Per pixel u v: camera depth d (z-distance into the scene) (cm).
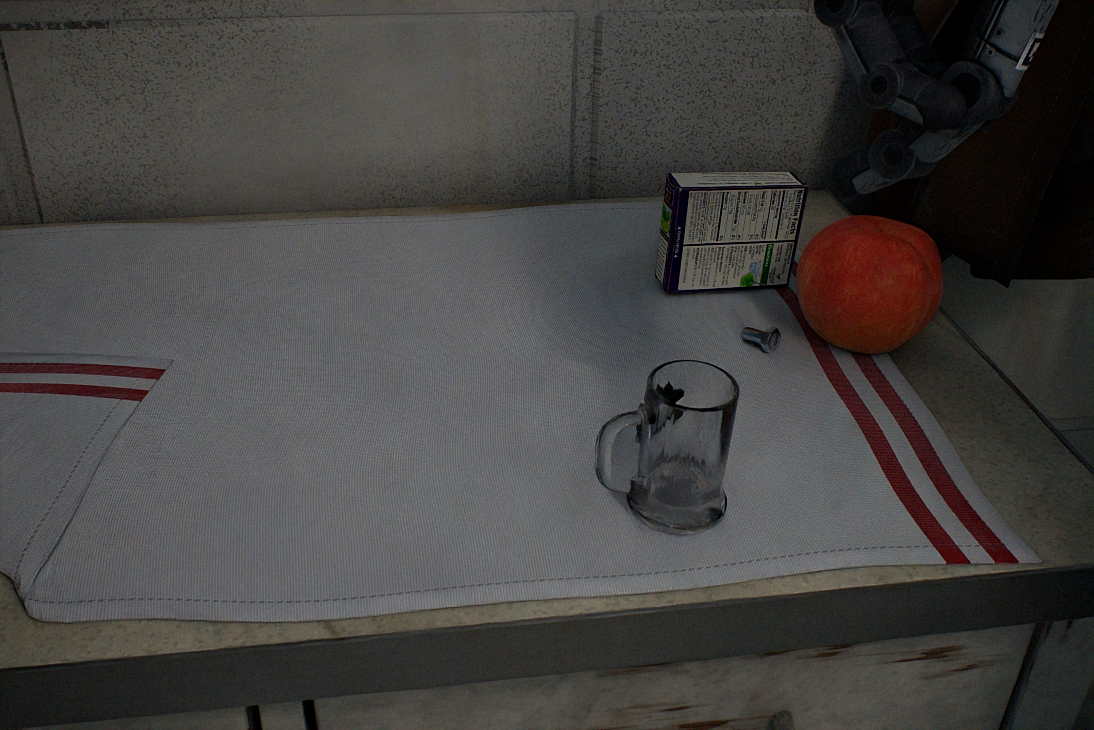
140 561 48.3
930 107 36.5
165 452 55.3
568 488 53.4
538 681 50.1
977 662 54.3
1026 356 99.3
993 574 48.8
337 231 77.9
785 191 67.9
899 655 53.0
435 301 69.5
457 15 75.8
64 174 77.1
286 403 59.3
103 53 73.2
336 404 59.3
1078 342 99.4
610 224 79.9
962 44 75.1
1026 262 82.7
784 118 83.3
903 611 48.9
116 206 79.0
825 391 61.3
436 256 74.9
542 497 52.8
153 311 67.7
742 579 48.1
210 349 63.9
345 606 46.2
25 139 75.4
